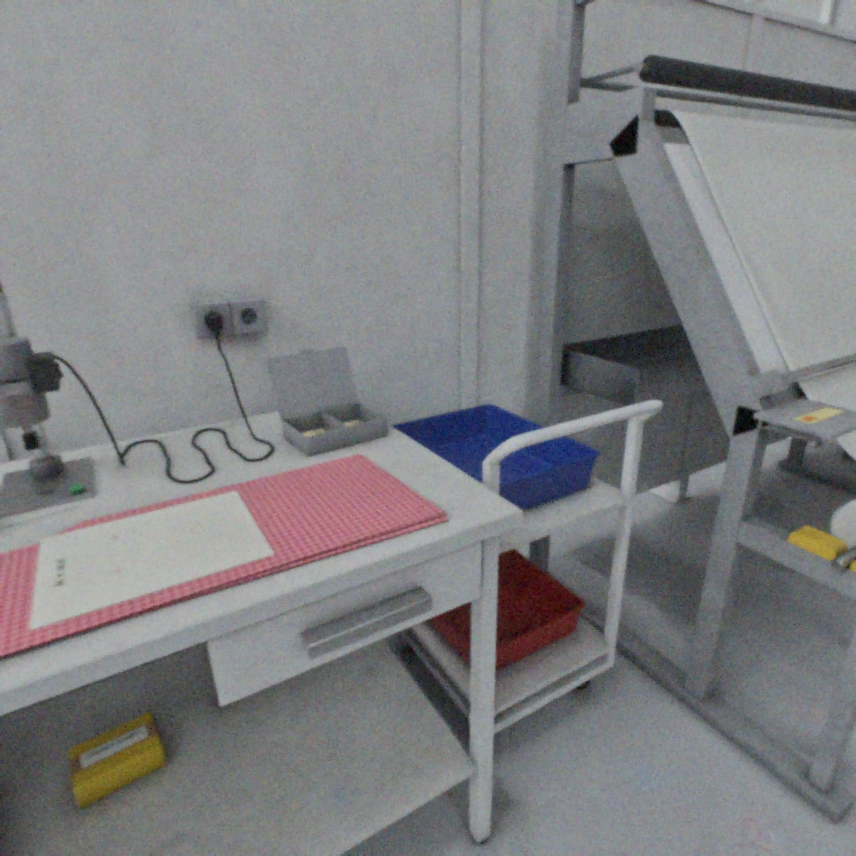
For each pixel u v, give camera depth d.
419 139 1.490
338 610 0.815
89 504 0.990
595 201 1.869
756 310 1.352
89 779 1.076
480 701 1.081
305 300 1.460
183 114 1.202
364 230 1.486
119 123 1.150
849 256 1.627
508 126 1.616
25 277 1.145
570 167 1.602
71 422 1.266
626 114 1.377
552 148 1.606
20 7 1.024
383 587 0.846
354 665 1.414
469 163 1.574
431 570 0.887
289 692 1.338
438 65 1.457
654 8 1.758
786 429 1.196
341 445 1.205
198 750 1.197
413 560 0.845
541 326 1.797
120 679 1.387
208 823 1.051
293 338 1.474
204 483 1.060
